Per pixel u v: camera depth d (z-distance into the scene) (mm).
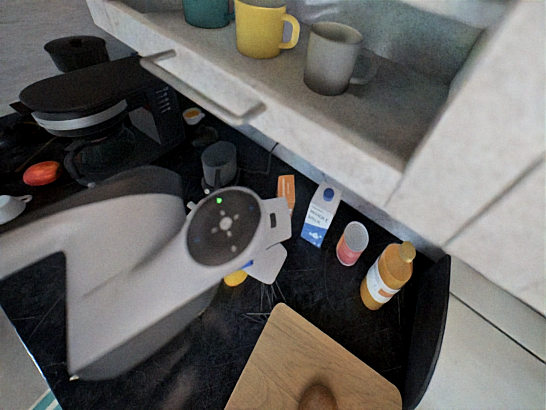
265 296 553
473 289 523
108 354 176
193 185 727
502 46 121
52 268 507
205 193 716
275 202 370
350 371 477
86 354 174
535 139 131
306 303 560
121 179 240
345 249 613
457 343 452
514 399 411
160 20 405
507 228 164
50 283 489
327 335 512
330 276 616
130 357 182
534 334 481
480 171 156
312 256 645
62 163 689
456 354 443
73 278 198
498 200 160
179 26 403
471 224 179
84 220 213
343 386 458
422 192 188
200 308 217
